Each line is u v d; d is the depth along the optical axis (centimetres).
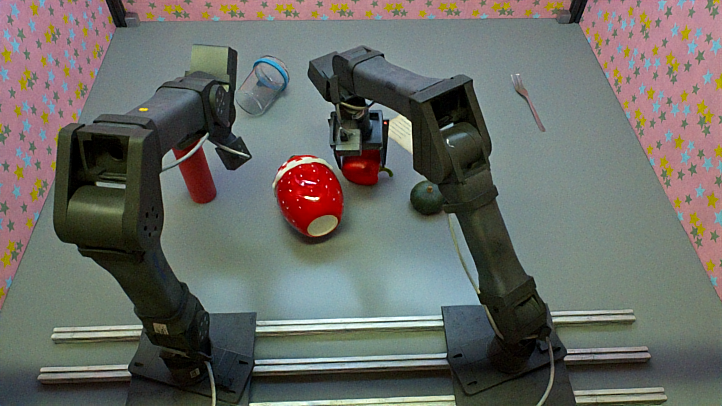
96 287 95.0
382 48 140.1
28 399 82.8
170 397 80.8
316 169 97.1
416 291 95.7
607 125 123.5
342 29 145.0
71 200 52.0
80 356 87.2
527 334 75.7
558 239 103.4
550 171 114.3
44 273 96.6
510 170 114.3
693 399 84.7
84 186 53.7
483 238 72.0
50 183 109.0
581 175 113.8
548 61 138.0
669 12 108.5
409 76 74.2
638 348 87.7
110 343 88.6
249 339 86.7
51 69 110.4
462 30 145.8
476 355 84.7
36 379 84.7
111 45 138.7
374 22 147.3
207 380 81.5
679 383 86.3
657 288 97.1
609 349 87.5
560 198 109.7
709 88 97.4
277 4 143.3
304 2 143.2
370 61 80.5
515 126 122.7
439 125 71.0
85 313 91.9
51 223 103.4
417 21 148.0
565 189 111.2
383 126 104.6
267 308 93.1
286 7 144.2
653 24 114.1
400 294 95.3
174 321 68.1
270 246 101.1
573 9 145.5
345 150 89.8
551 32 146.0
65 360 86.7
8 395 83.1
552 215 107.0
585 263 100.1
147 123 54.7
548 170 114.5
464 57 138.3
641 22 118.5
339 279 97.0
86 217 51.5
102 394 83.4
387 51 139.3
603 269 99.3
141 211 52.0
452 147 68.8
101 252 54.1
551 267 99.4
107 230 51.6
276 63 121.6
